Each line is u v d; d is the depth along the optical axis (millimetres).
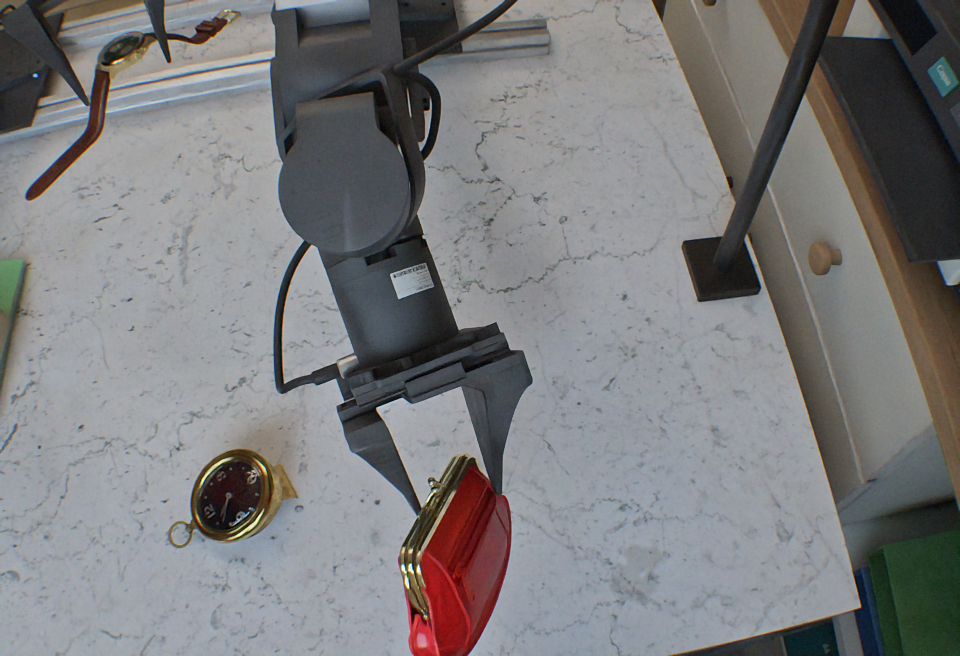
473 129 809
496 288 720
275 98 417
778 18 782
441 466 643
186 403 668
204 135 812
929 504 896
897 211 568
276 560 605
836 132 701
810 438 650
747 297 715
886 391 685
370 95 351
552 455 647
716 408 665
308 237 347
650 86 840
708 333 698
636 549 609
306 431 657
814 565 598
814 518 617
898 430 666
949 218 573
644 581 597
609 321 704
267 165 790
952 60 545
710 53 1036
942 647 734
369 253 384
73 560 600
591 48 868
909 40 584
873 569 822
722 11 966
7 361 687
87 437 652
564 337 697
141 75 819
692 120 817
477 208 762
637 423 659
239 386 676
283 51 406
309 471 640
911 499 847
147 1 492
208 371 682
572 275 726
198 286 723
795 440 650
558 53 863
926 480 778
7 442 648
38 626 571
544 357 688
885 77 647
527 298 715
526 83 841
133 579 594
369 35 409
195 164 793
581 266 731
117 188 781
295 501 628
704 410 664
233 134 811
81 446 648
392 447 418
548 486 634
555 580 599
